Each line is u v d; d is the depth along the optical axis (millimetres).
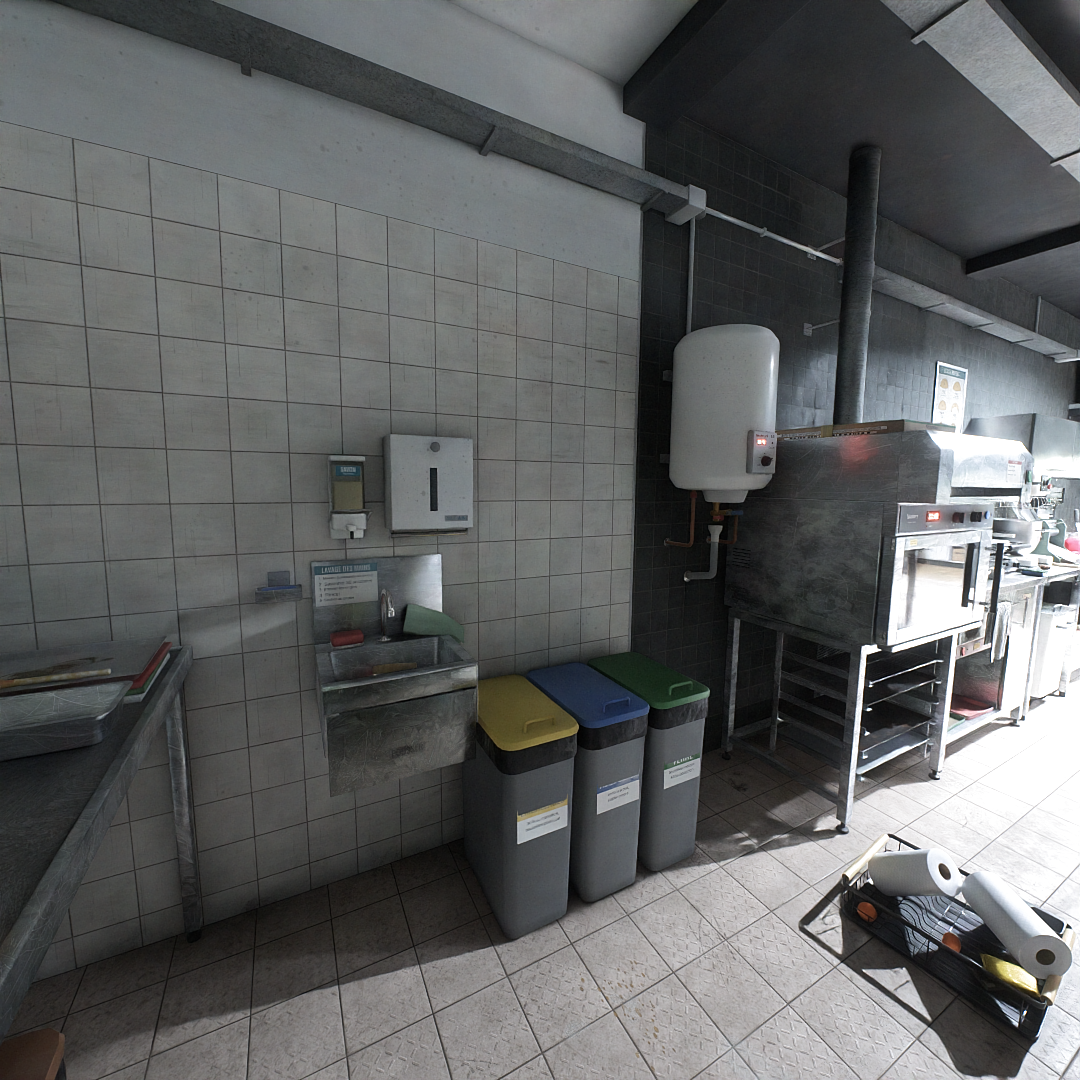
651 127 1965
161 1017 1221
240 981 1318
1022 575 2689
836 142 2172
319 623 1545
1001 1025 1219
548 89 1740
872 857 1659
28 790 738
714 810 2055
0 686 981
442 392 1670
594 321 1928
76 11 1149
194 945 1418
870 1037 1196
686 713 1677
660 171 2007
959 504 1913
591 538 2025
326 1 1392
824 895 1625
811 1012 1256
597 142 1855
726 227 2210
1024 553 2928
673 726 1654
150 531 1326
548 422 1877
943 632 1940
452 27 1563
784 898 1612
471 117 1492
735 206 2223
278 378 1435
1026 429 3254
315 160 1422
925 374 3157
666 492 2195
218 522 1399
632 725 1564
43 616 1236
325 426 1508
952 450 1614
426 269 1604
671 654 2311
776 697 2260
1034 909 1432
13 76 1111
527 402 1825
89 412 1240
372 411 1569
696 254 2142
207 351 1346
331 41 1408
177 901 1441
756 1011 1259
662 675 1846
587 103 1819
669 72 1699
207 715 1433
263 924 1493
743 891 1641
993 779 2277
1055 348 3829
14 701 911
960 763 2411
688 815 1757
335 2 1403
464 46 1587
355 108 1457
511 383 1787
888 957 1405
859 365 2291
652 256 2030
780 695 2247
